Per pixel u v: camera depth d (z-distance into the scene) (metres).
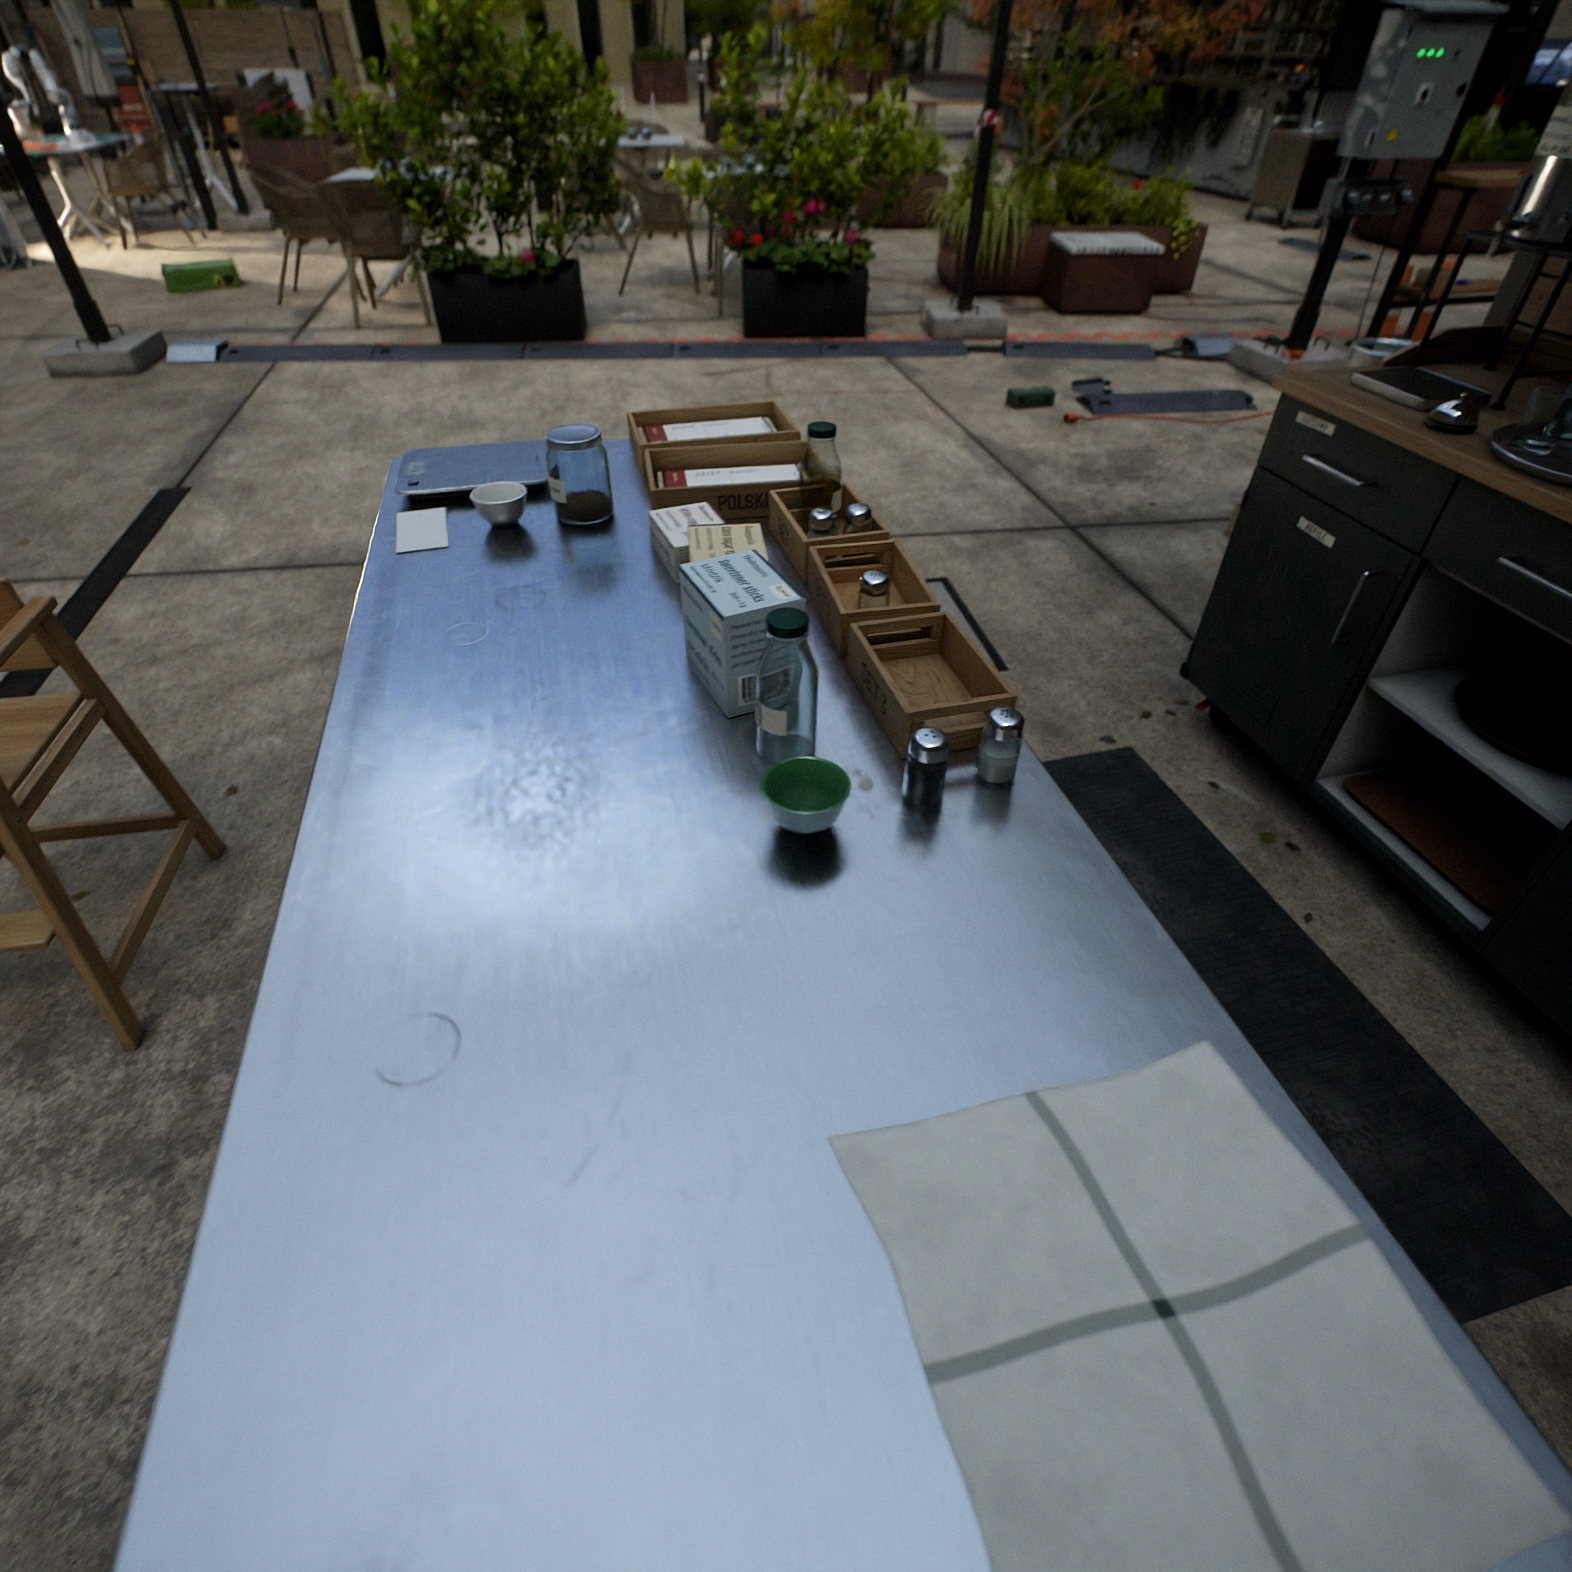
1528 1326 1.337
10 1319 1.340
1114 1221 0.572
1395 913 1.967
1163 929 0.759
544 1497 0.463
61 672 2.696
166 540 3.400
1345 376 1.930
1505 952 1.655
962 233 6.328
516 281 5.369
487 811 0.873
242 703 2.573
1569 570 1.449
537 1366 0.509
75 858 2.088
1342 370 1.964
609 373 5.091
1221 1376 0.506
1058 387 4.907
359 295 6.597
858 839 0.843
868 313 6.205
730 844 0.838
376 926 0.760
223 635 2.864
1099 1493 0.465
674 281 6.997
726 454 1.505
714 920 0.766
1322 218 8.900
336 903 0.780
